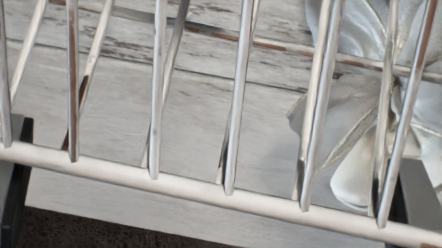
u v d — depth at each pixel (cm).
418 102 47.5
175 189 22.6
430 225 25.0
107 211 68.2
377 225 22.4
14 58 61.7
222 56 59.3
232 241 67.9
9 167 24.8
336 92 50.2
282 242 67.2
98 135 64.3
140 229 138.1
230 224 67.0
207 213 66.8
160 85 21.0
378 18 51.1
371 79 50.1
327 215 22.4
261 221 66.4
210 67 59.9
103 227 138.0
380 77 51.3
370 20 52.3
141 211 67.6
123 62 60.8
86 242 136.7
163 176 22.6
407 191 25.8
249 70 59.6
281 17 57.1
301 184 22.9
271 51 58.5
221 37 25.3
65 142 23.0
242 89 20.8
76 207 68.4
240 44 20.1
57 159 22.7
